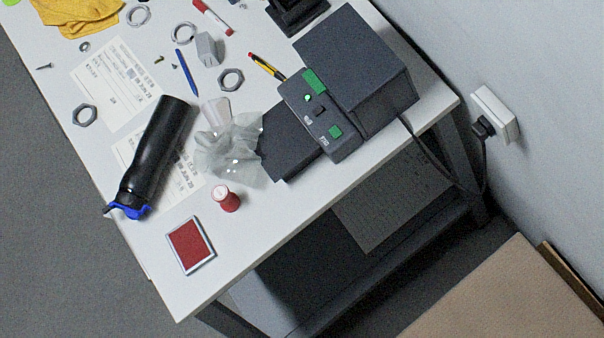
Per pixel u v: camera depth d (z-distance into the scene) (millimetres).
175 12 2216
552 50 1214
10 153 3102
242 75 2085
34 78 2221
